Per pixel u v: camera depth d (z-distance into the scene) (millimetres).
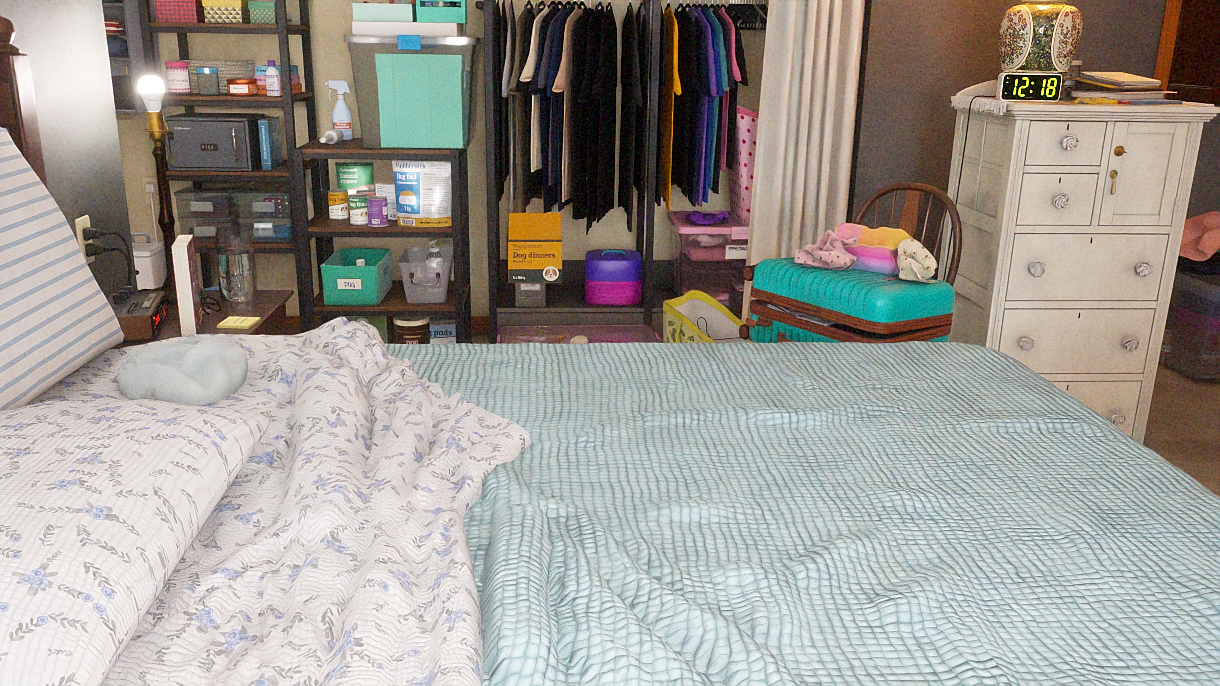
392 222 3831
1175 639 1109
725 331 3629
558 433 1650
